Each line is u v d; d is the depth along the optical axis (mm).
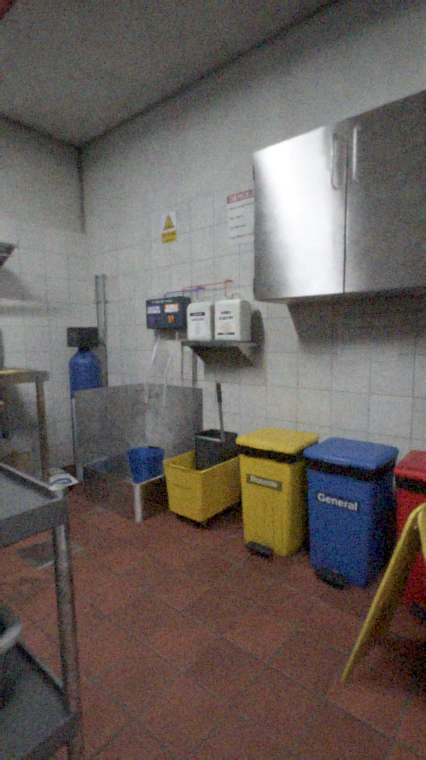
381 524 1716
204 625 1460
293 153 1715
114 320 3179
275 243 1816
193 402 2693
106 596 1632
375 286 1553
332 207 1630
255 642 1374
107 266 3167
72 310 3293
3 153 2787
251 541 1976
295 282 1772
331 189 1625
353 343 1955
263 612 1526
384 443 1912
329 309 2021
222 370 2514
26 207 2939
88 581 1735
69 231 3223
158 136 2665
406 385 1822
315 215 1681
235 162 2294
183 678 1231
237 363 2432
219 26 1987
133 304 3008
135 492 2260
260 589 1667
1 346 2839
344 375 2006
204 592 1651
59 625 552
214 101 2344
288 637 1396
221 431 2247
